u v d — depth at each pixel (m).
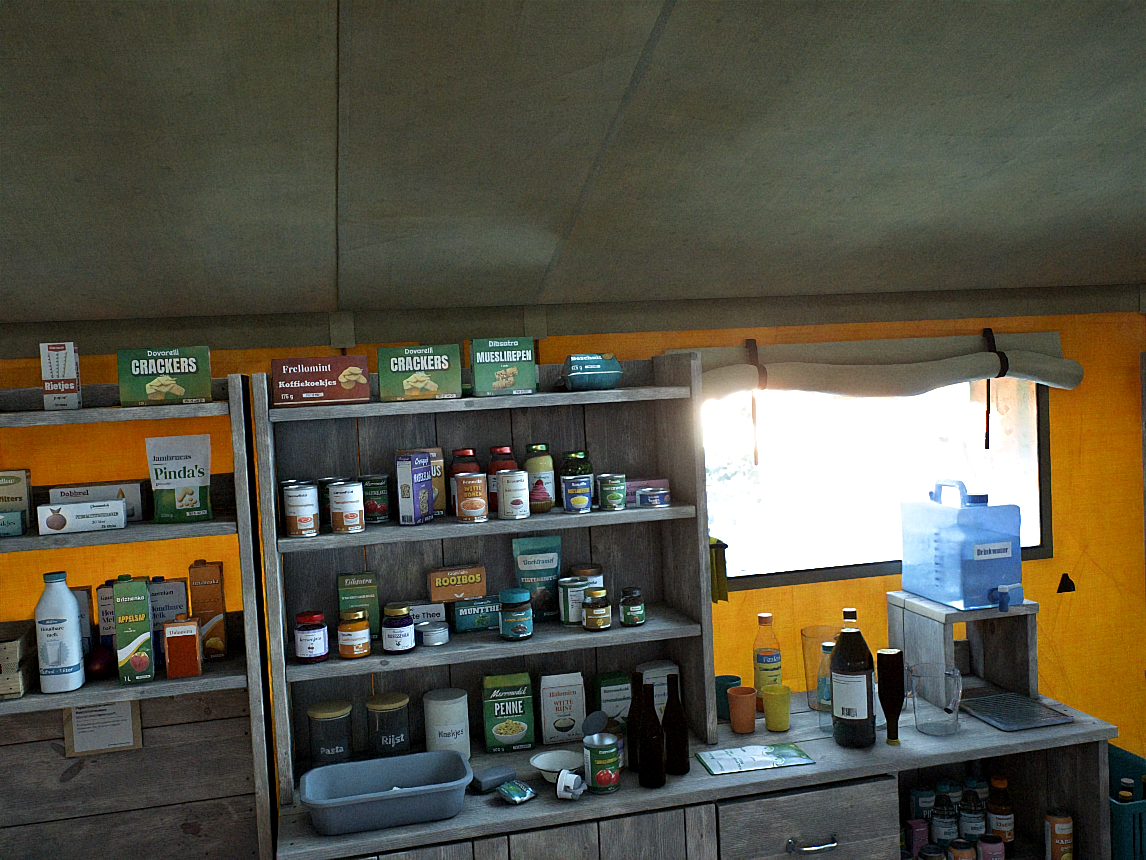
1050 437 3.185
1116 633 3.265
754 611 2.977
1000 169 2.312
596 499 2.738
